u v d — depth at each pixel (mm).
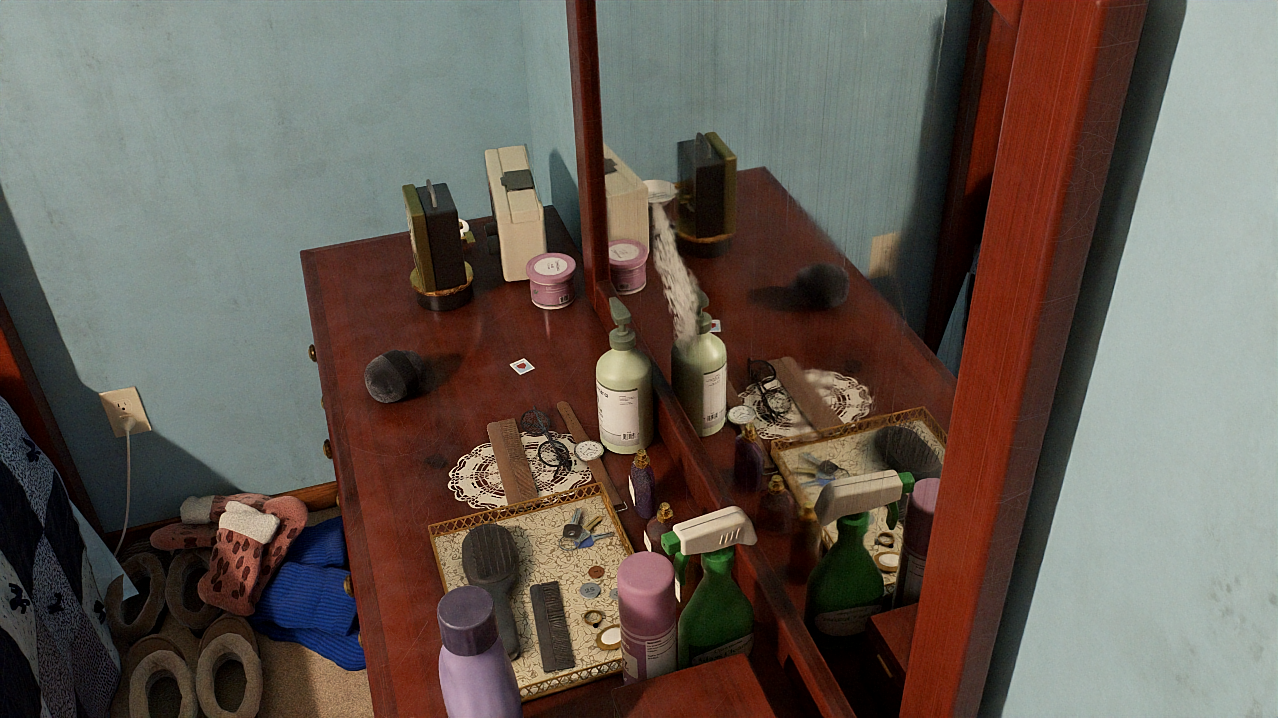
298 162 2128
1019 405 665
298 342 2346
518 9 2091
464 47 2100
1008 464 693
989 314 669
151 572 2334
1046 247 603
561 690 1213
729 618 1164
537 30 1978
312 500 2574
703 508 1385
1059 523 735
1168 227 582
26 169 1986
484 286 1854
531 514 1421
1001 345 663
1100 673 726
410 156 2189
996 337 667
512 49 2130
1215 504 592
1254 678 591
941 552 793
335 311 1811
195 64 1973
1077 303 668
